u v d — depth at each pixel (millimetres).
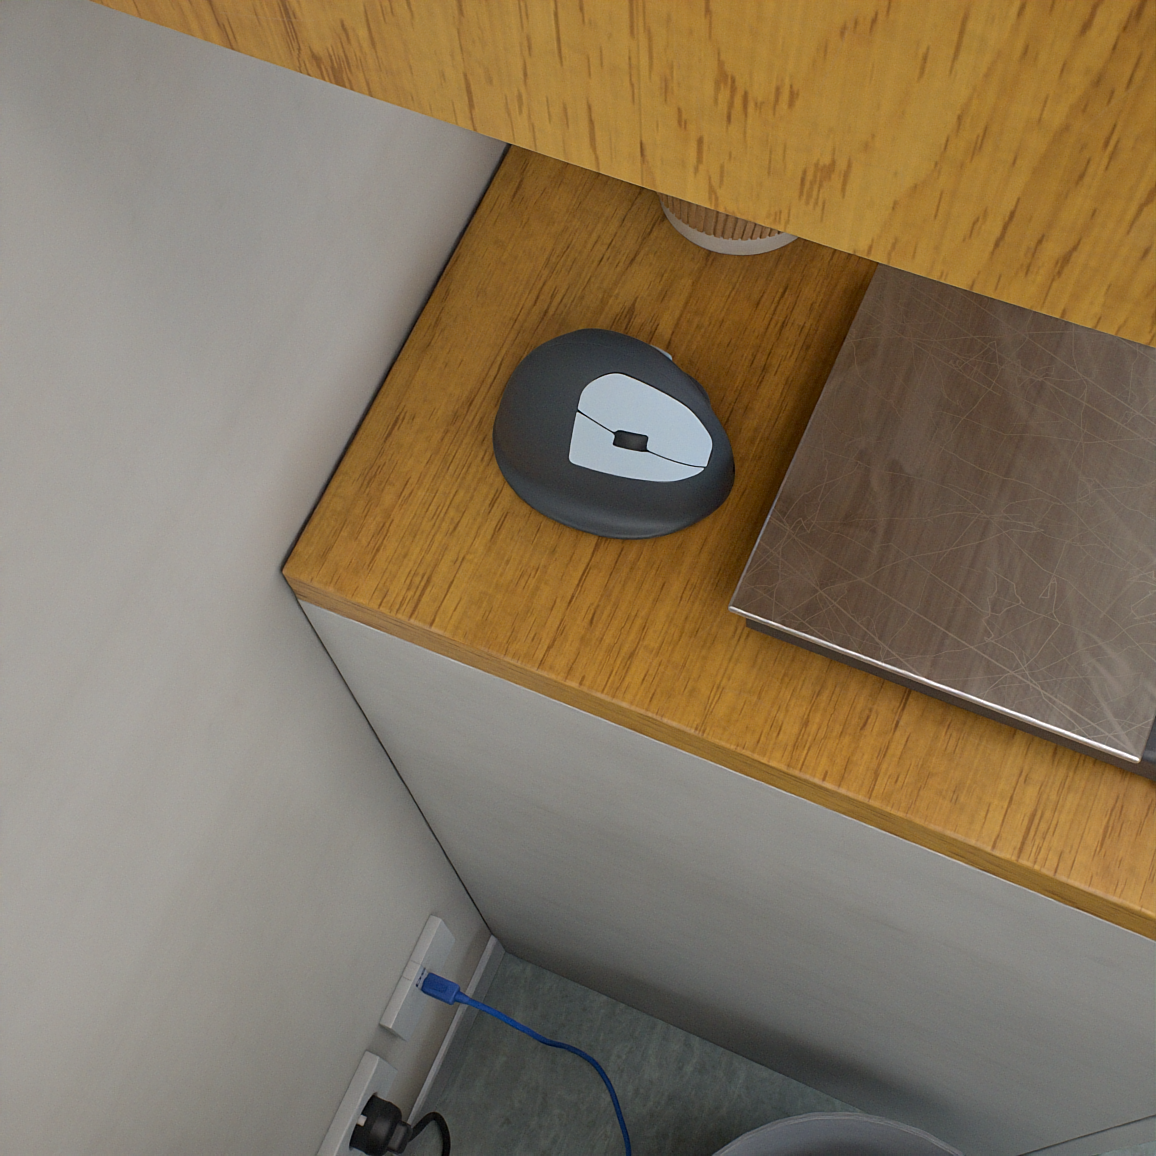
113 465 508
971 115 257
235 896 762
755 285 695
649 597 645
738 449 667
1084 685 586
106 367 484
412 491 669
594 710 651
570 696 647
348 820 888
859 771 613
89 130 434
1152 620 593
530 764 782
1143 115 243
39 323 444
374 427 681
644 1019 1460
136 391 505
